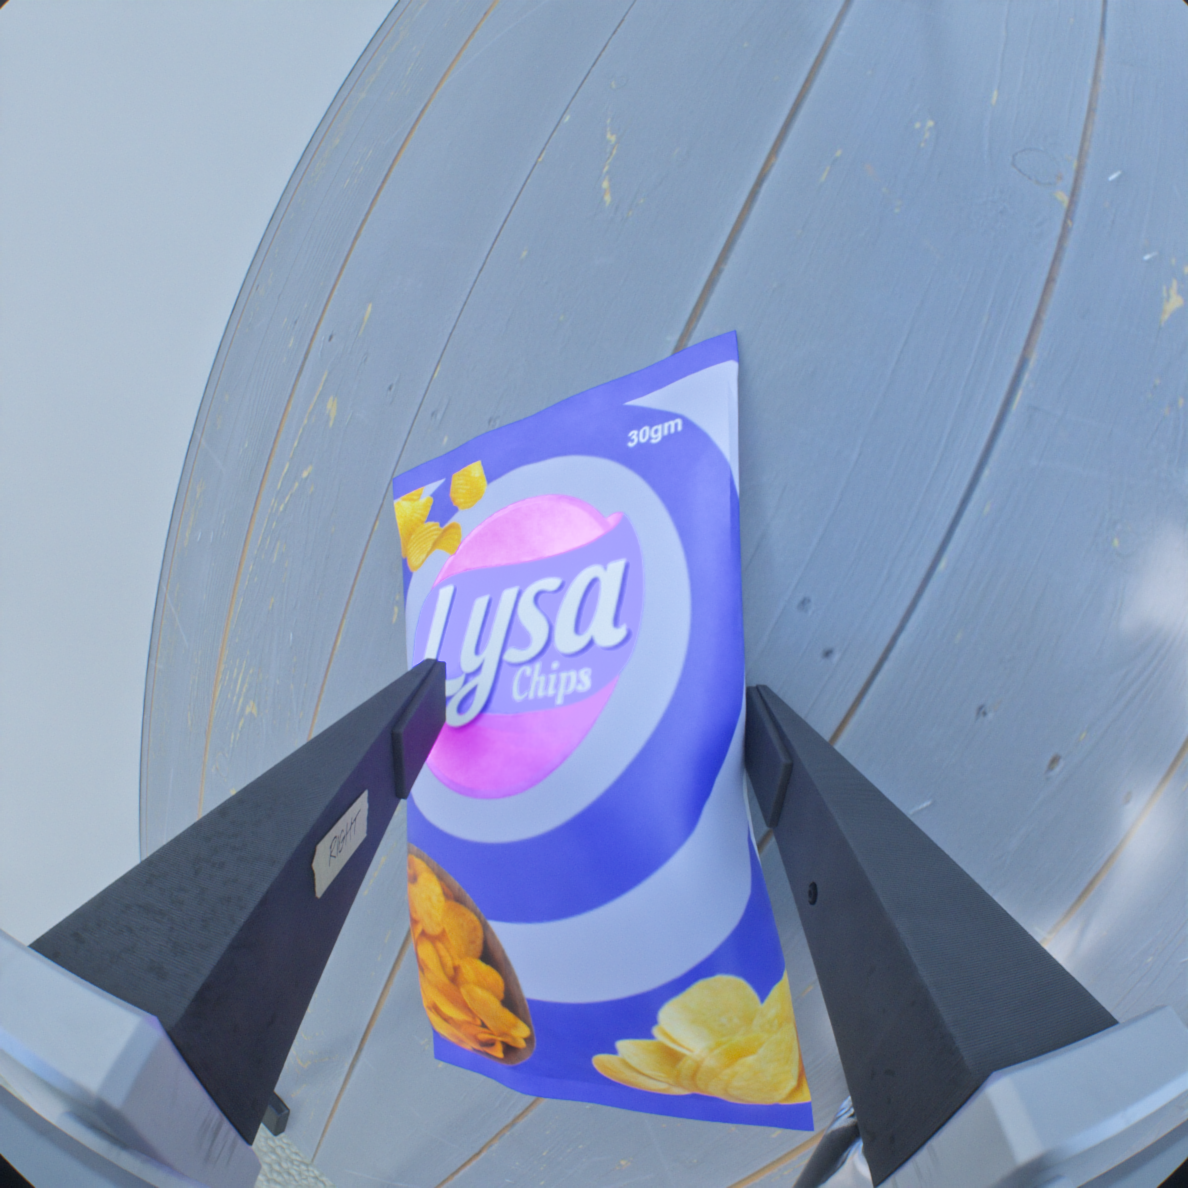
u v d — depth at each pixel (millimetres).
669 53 143
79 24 104
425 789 134
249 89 189
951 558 118
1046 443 106
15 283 154
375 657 199
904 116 114
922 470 120
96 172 158
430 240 187
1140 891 91
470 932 117
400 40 204
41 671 242
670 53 143
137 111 155
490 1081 185
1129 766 96
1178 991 79
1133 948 90
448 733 135
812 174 127
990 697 113
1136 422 95
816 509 132
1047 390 105
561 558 137
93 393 214
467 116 181
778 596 137
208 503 259
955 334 115
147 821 331
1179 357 87
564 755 115
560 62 162
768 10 127
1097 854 98
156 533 278
